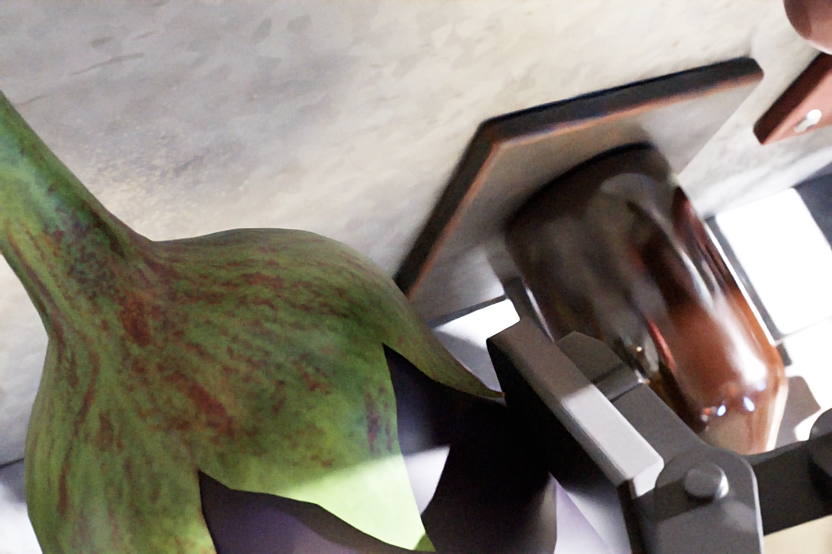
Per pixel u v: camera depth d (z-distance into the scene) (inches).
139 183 11.09
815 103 18.25
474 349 21.08
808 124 18.79
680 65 14.97
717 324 14.52
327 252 5.40
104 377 4.77
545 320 16.18
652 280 14.72
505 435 5.69
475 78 12.48
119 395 4.70
